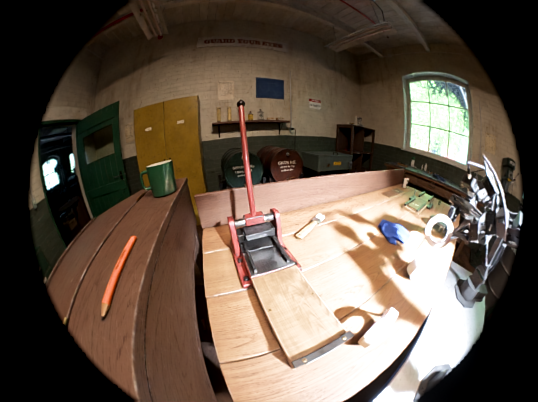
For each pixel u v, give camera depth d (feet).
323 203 2.651
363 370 0.385
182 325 0.514
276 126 7.941
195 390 0.189
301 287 1.000
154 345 0.225
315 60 6.915
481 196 0.439
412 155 6.805
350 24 3.845
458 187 3.446
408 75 4.857
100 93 2.731
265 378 0.442
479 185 0.488
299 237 1.736
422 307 0.641
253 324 0.832
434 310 0.840
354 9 2.232
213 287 1.118
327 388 0.331
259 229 1.427
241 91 6.474
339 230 1.889
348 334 0.575
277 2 2.662
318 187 2.455
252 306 0.979
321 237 1.780
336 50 5.193
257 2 2.550
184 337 0.457
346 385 0.317
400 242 1.503
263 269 1.177
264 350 0.641
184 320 0.568
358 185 2.870
